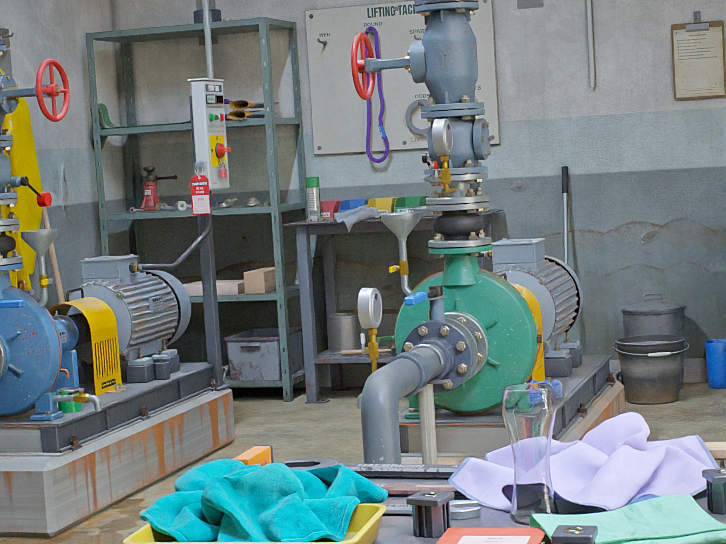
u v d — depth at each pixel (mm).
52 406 4986
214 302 6072
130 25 7631
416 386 3912
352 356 7051
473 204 4452
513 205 7147
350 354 7020
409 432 4568
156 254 7708
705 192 6883
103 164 7511
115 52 7669
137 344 5732
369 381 3733
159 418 5544
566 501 1726
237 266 7585
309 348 7028
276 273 7083
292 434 6300
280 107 7439
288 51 7400
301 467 1988
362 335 3982
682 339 6484
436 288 4248
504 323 4475
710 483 1689
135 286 5804
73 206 7208
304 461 2029
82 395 4954
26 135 6450
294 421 6602
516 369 4485
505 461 1898
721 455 1836
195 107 5921
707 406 6358
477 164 4502
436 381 4108
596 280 7066
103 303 5594
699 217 6902
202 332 7675
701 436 5748
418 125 7225
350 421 6520
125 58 7637
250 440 6225
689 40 6831
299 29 7373
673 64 6861
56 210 7054
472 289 4497
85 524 4945
